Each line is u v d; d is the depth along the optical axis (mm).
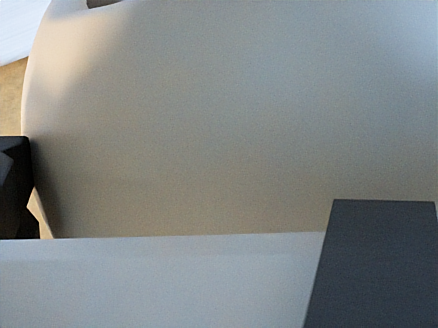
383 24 81
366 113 83
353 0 82
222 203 89
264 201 87
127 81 94
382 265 54
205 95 88
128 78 93
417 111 82
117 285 60
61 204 108
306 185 86
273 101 85
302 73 83
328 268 54
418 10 81
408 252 57
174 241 67
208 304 58
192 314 57
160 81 91
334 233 61
